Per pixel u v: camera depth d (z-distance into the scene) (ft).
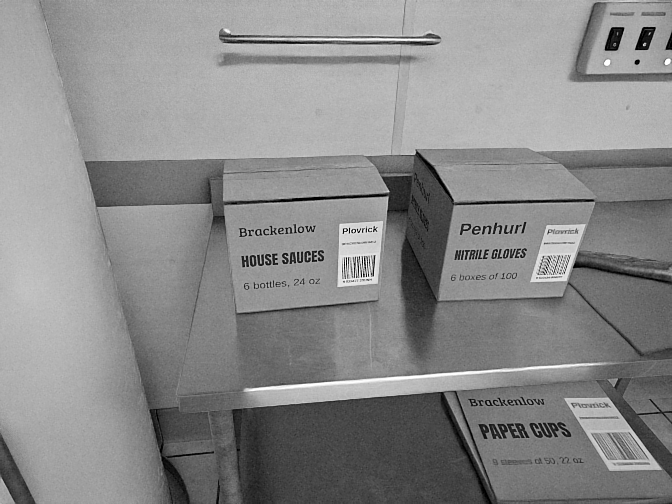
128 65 3.393
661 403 6.045
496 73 3.746
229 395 2.304
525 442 4.409
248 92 3.586
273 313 2.830
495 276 2.899
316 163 2.886
